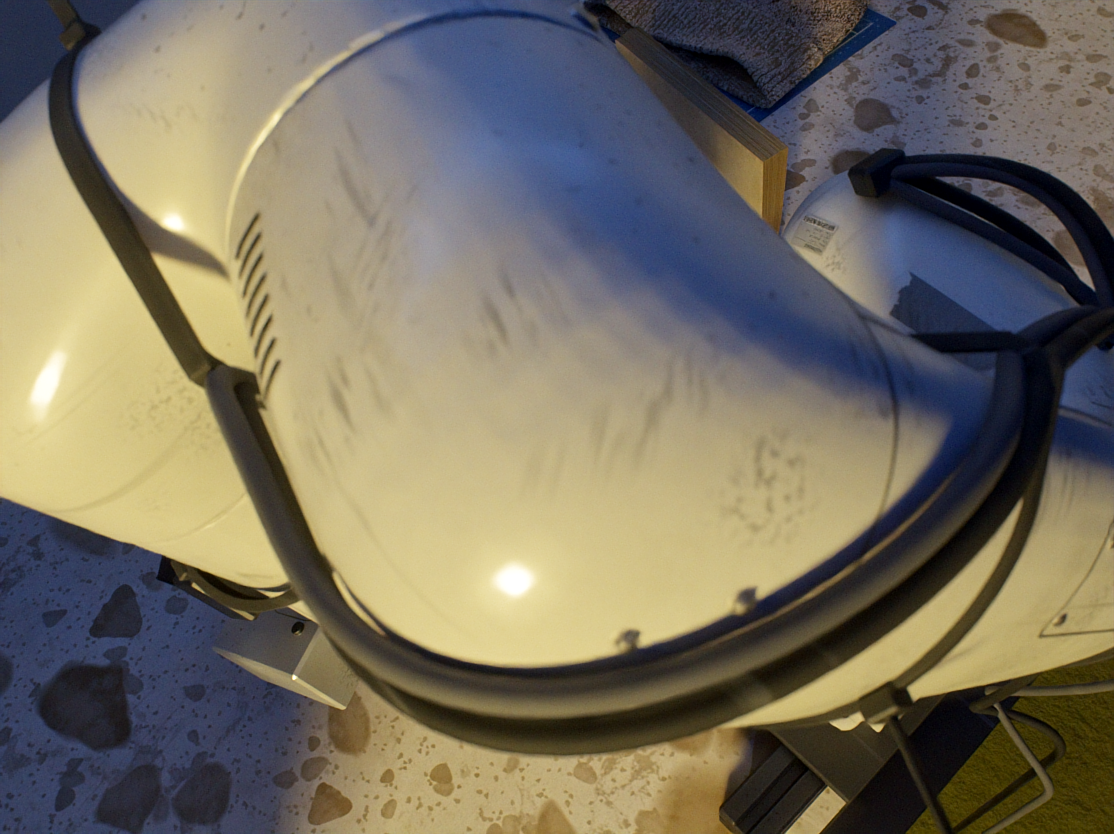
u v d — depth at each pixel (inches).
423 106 4.67
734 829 18.44
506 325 3.94
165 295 6.09
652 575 3.94
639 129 4.78
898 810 19.02
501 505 3.84
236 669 23.00
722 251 4.30
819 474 4.12
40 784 22.16
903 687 5.63
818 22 31.06
